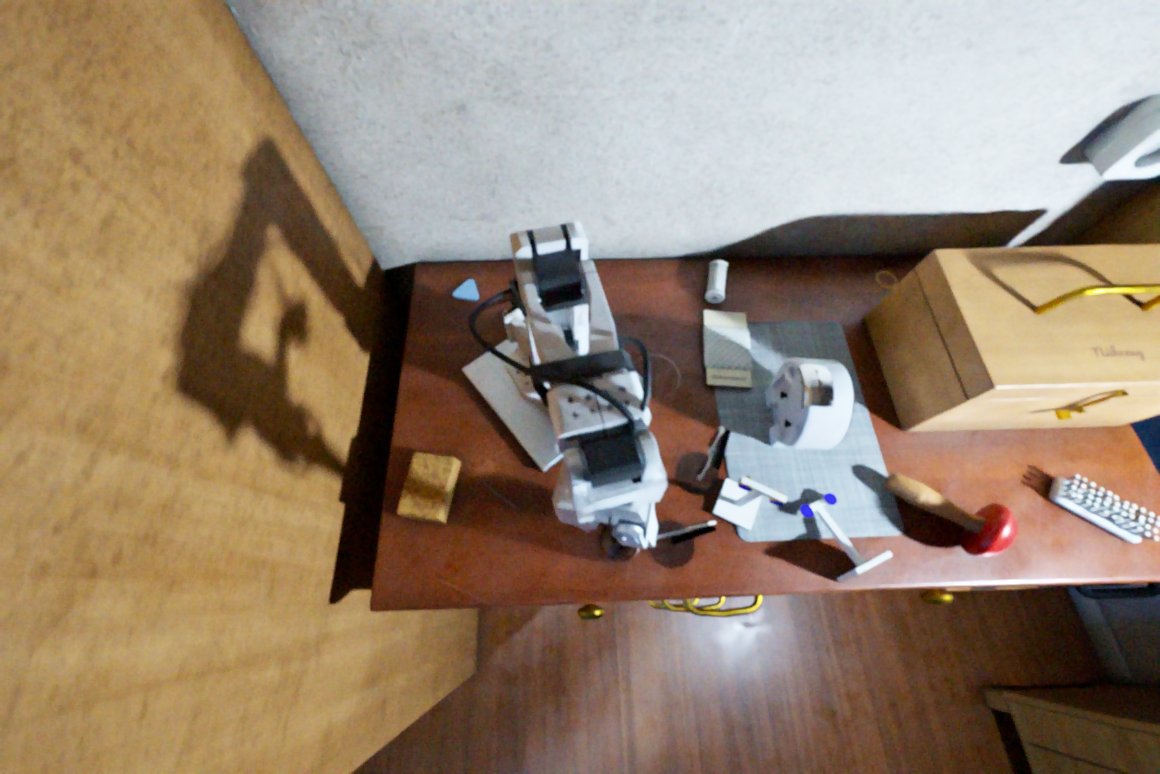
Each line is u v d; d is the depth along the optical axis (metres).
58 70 0.238
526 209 0.559
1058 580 0.485
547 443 0.521
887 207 0.580
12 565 0.213
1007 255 0.496
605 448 0.248
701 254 0.647
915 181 0.544
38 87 0.229
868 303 0.624
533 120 0.455
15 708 0.211
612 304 0.612
